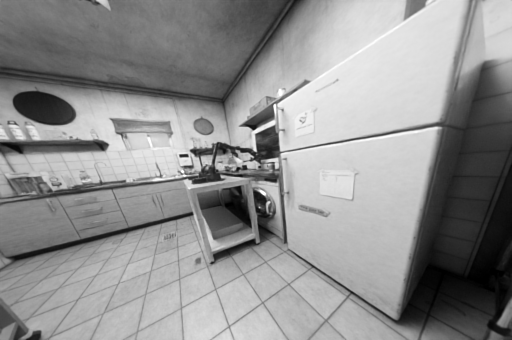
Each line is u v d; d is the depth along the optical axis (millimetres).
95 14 970
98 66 1418
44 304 762
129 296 756
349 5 763
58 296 807
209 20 1088
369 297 564
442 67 296
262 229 1353
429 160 343
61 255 1263
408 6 602
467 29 273
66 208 1323
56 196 1280
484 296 576
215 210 1565
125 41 1186
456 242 657
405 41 327
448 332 478
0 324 513
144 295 752
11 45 1119
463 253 648
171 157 2162
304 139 631
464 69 328
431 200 414
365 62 395
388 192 426
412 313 544
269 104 1194
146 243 1319
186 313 634
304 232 790
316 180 633
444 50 289
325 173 585
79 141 1537
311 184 663
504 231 552
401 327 505
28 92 1400
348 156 495
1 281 992
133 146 2006
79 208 1367
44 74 1438
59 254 1285
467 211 609
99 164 1771
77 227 1382
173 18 1047
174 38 1205
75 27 1038
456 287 624
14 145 1415
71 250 1337
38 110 1449
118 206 1515
